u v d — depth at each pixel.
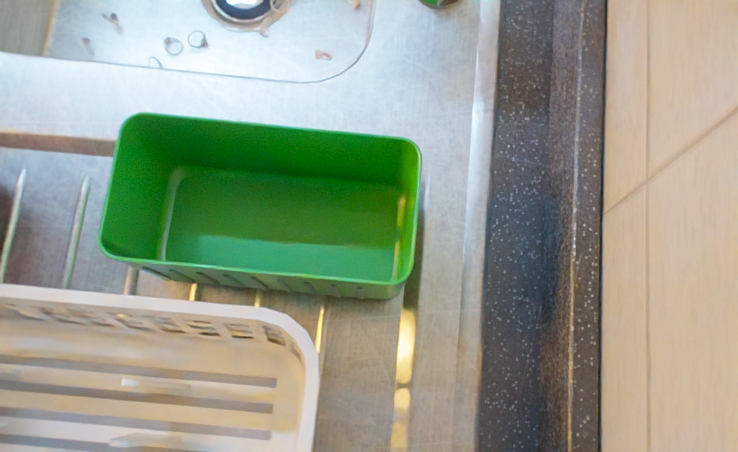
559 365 0.388
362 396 0.436
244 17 0.720
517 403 0.431
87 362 0.428
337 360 0.441
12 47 0.658
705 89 0.277
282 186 0.464
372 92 0.480
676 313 0.284
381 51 0.488
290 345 0.392
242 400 0.423
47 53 0.708
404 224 0.453
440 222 0.457
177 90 0.480
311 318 0.448
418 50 0.488
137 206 0.417
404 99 0.479
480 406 0.430
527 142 0.474
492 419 0.429
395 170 0.435
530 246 0.456
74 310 0.386
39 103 0.477
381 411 0.433
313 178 0.461
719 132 0.261
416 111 0.477
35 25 0.692
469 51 0.488
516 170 0.469
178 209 0.459
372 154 0.412
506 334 0.442
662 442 0.286
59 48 0.711
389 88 0.481
